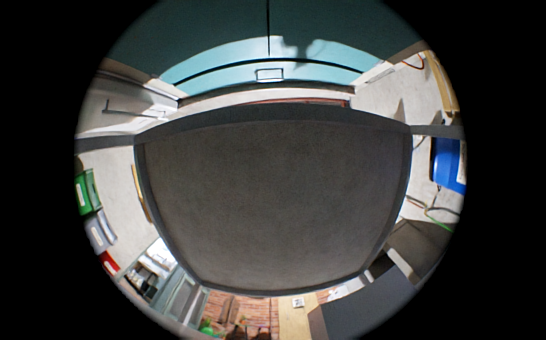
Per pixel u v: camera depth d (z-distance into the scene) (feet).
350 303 0.373
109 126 0.538
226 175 1.204
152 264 3.731
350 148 1.153
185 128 0.956
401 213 2.097
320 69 1.029
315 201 1.257
